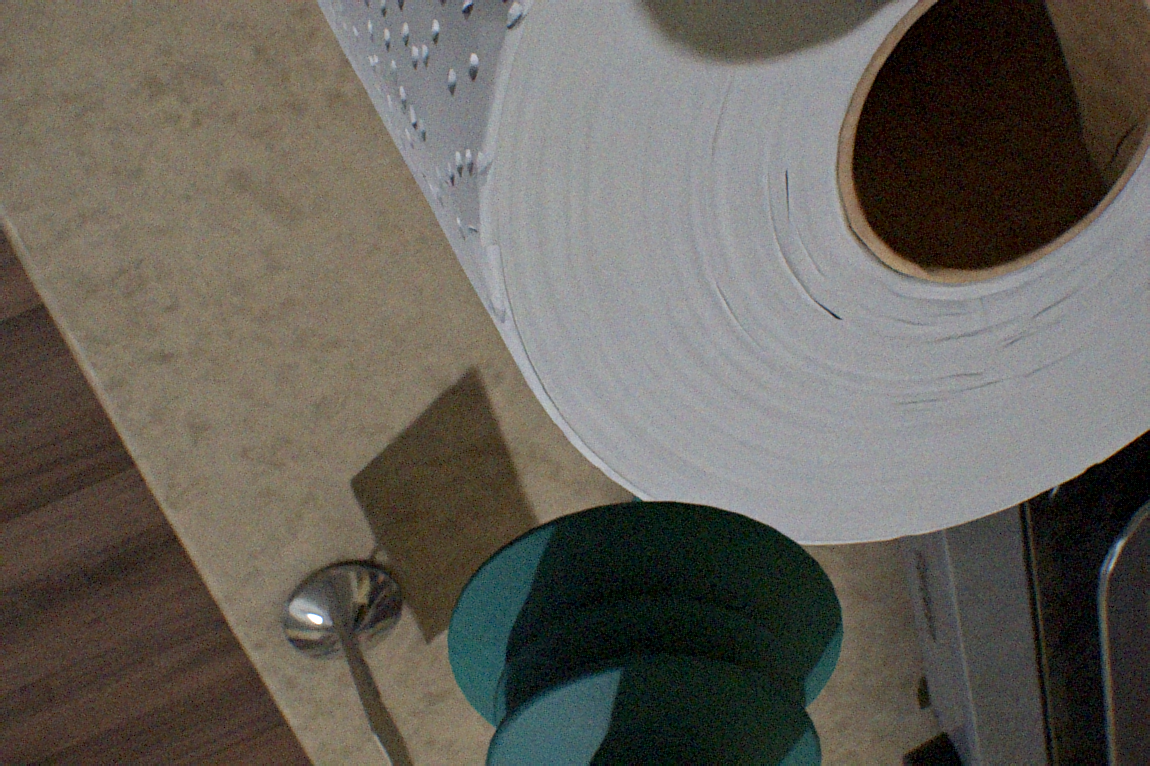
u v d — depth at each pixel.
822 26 0.186
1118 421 0.239
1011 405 0.229
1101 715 0.687
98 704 1.782
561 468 0.597
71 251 0.489
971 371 0.223
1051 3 0.225
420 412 0.563
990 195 0.224
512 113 0.180
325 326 0.532
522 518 0.603
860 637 0.701
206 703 1.832
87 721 1.790
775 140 0.193
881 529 0.234
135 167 0.482
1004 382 0.226
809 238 0.202
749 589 0.146
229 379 0.531
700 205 0.194
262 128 0.488
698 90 0.186
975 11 0.240
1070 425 0.236
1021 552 0.612
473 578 0.148
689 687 0.136
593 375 0.203
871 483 0.228
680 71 0.184
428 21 0.195
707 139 0.190
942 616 0.636
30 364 1.535
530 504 0.601
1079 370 0.230
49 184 0.475
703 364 0.207
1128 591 0.612
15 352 1.523
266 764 1.912
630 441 0.210
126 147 0.477
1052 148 0.223
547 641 0.142
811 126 0.193
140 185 0.485
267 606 0.587
